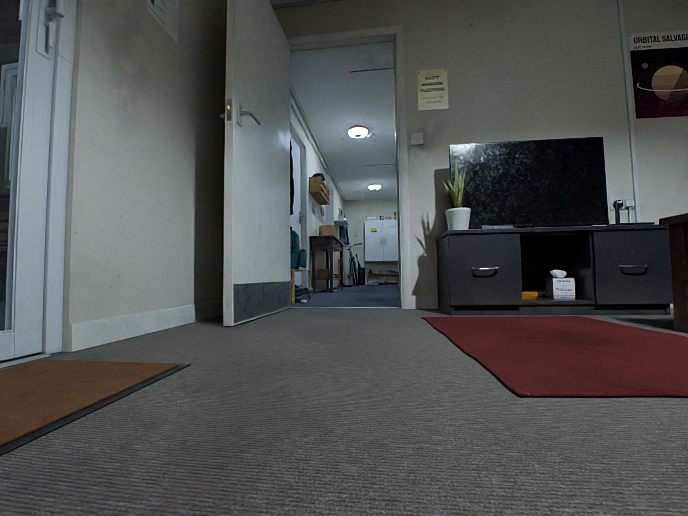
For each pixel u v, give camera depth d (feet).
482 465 1.198
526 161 6.190
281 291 6.745
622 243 5.309
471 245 5.640
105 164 3.648
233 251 4.733
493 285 5.558
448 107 7.110
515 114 6.912
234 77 4.846
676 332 3.699
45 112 3.061
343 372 2.415
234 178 4.805
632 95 6.606
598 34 6.754
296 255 9.864
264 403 1.833
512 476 1.125
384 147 16.611
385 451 1.311
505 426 1.505
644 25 6.634
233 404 1.821
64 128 3.219
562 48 6.843
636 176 6.478
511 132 6.906
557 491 1.037
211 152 6.024
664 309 5.266
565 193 6.066
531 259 6.628
